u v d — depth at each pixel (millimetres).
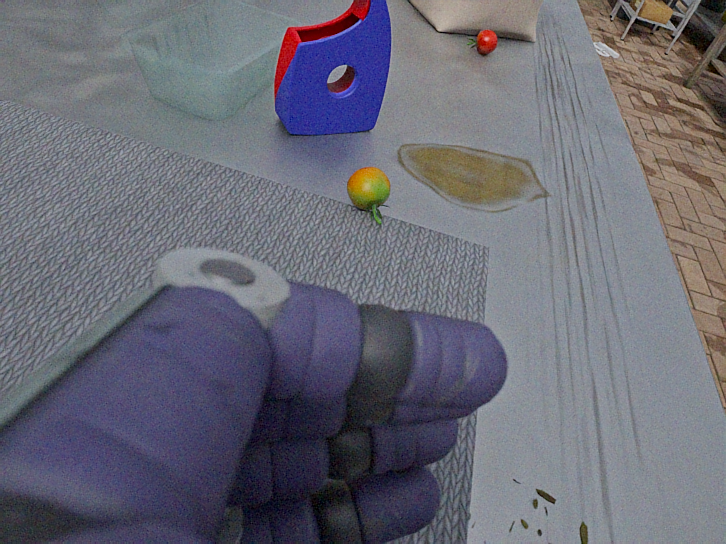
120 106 353
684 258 1952
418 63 517
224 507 70
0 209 256
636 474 223
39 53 386
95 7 467
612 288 316
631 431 240
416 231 311
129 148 314
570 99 532
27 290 225
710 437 246
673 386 266
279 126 374
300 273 266
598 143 467
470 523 194
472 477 204
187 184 300
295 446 75
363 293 265
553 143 447
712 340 1635
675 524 209
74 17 443
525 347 265
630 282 324
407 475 88
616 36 4200
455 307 271
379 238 299
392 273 280
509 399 239
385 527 84
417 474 89
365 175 296
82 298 228
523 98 507
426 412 71
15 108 322
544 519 200
